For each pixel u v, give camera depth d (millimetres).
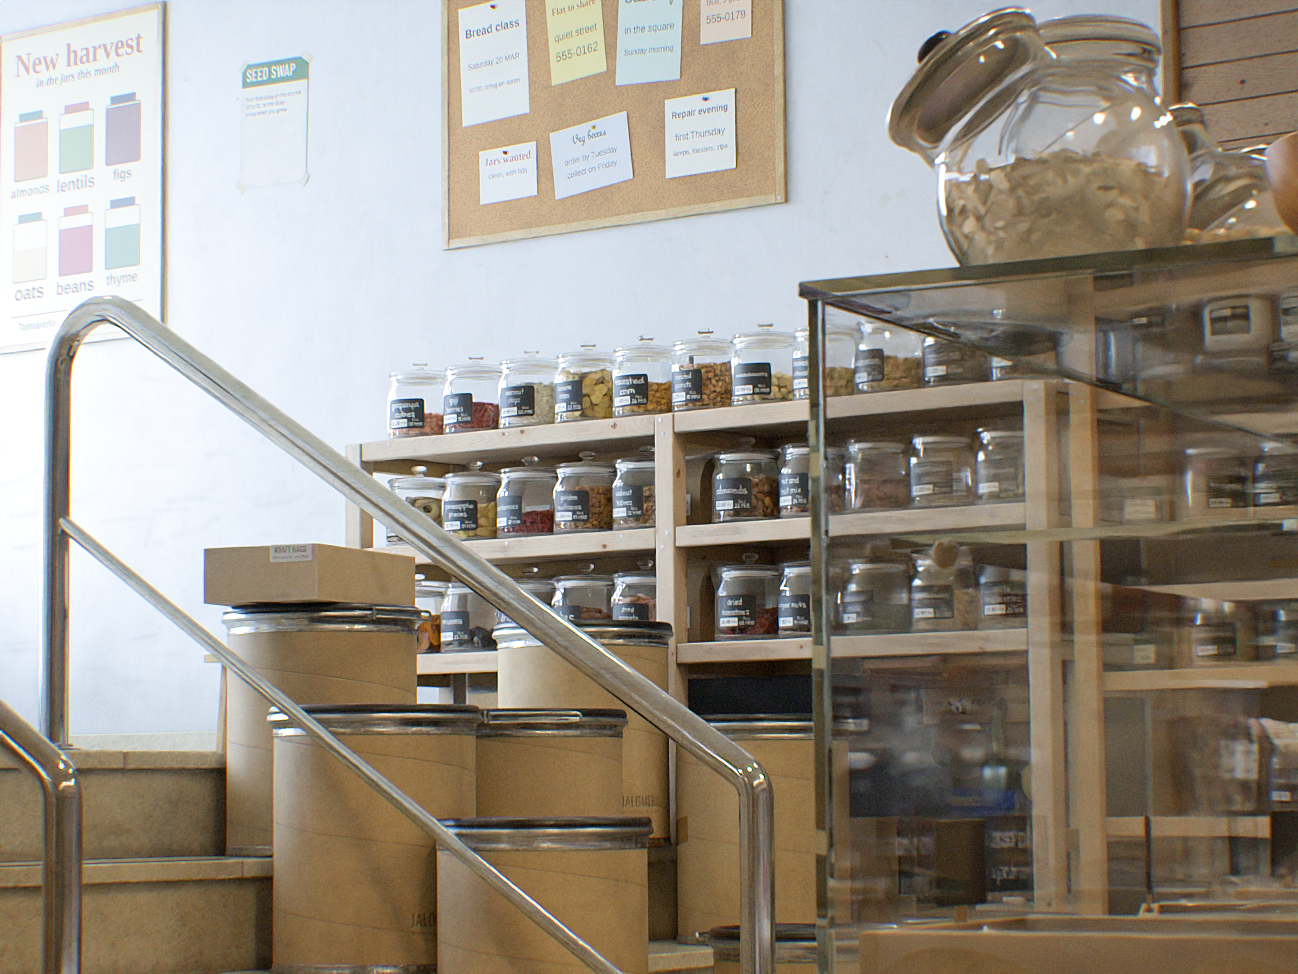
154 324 5186
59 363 5310
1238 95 5829
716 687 6559
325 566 5264
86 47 7812
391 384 7157
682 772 5917
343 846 4938
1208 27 5875
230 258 7483
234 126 7506
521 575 6858
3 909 4724
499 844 4745
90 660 7663
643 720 5916
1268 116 5791
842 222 6468
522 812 5261
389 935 4925
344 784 4950
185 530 7506
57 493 5292
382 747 4951
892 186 6403
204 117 7567
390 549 6632
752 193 6595
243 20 7514
